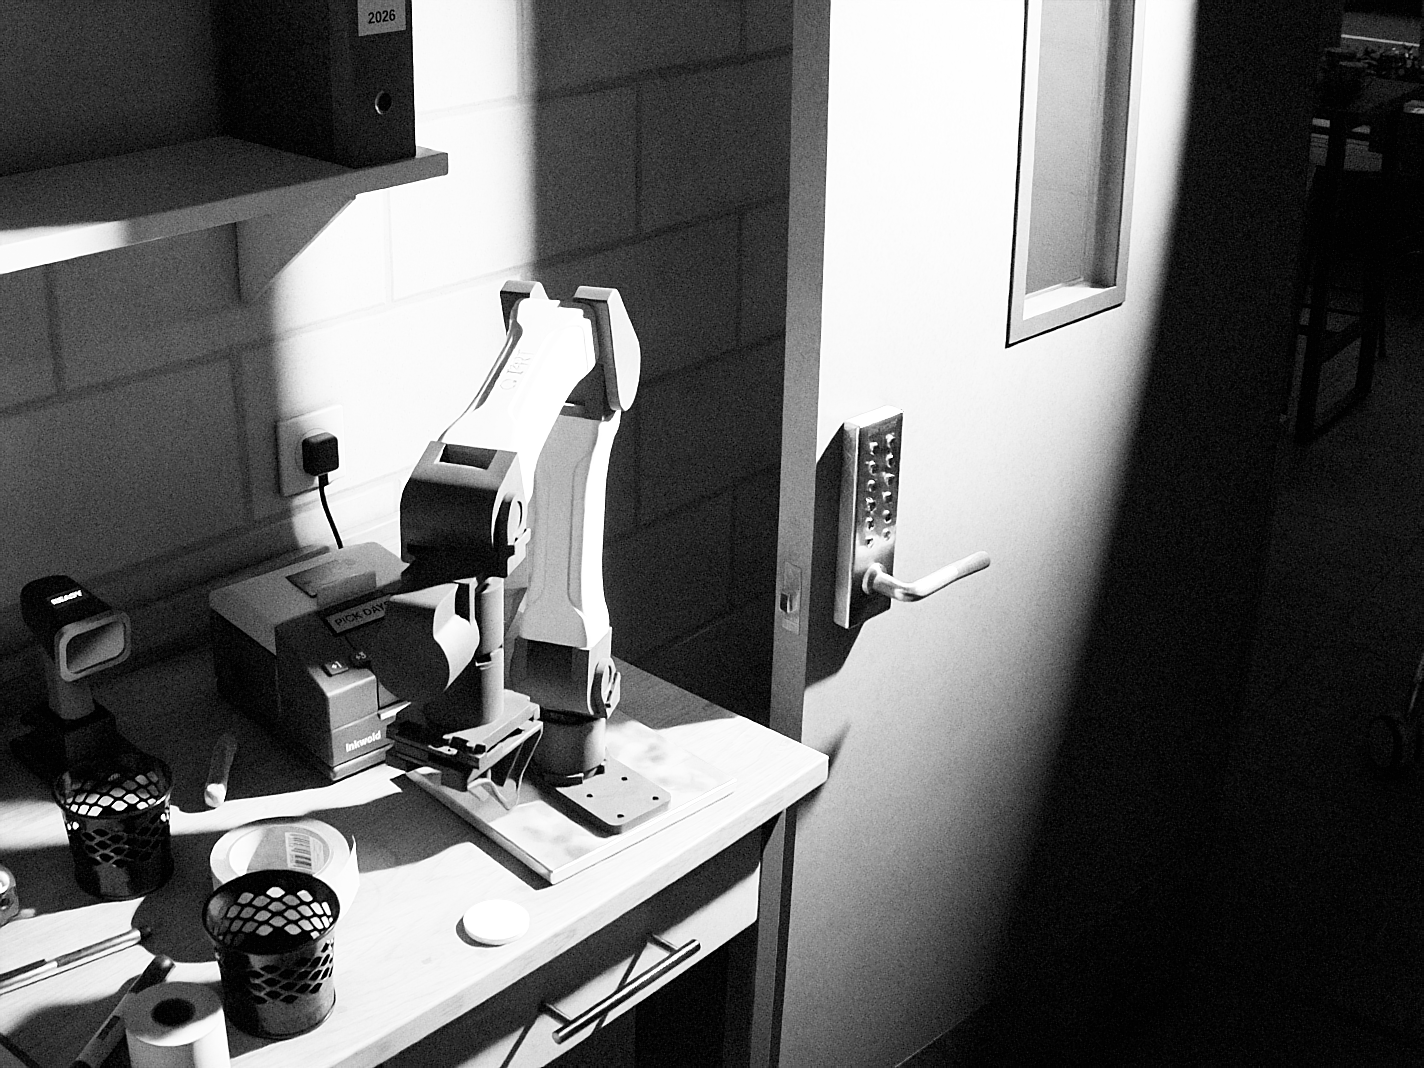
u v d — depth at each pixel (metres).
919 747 1.712
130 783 1.439
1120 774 2.024
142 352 1.610
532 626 1.367
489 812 1.379
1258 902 2.512
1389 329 5.312
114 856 1.260
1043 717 1.865
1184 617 2.043
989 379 1.656
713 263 2.202
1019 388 1.694
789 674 1.580
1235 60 1.858
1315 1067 2.121
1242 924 2.461
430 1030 1.160
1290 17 1.927
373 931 1.242
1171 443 1.925
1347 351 5.117
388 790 1.435
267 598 1.516
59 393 1.552
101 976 1.180
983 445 1.672
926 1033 1.863
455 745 1.133
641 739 1.488
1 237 1.267
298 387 1.753
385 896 1.286
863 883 1.702
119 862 1.315
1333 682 3.171
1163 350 1.870
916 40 1.488
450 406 1.912
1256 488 2.102
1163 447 1.914
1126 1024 2.229
